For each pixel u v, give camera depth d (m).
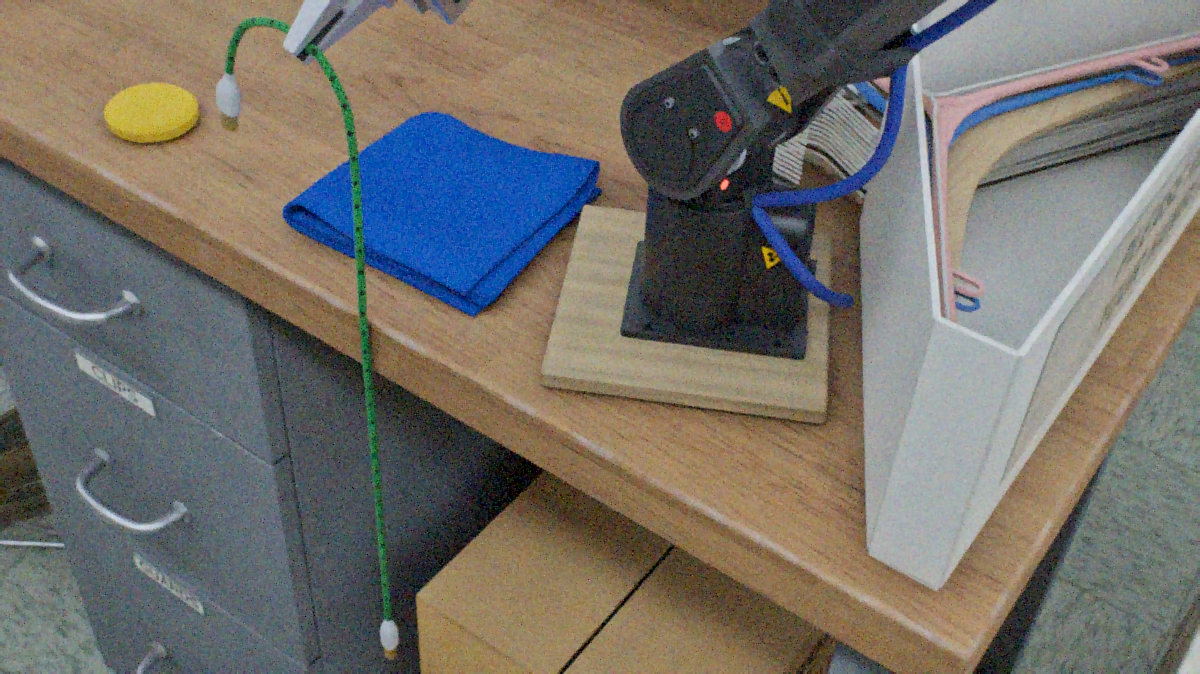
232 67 0.706
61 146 0.858
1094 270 0.587
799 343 0.725
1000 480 0.635
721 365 0.717
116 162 0.847
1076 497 0.707
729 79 0.604
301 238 0.800
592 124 0.904
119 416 1.122
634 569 1.126
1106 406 0.726
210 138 0.871
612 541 1.147
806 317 0.741
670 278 0.713
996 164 0.847
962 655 0.605
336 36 0.664
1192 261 0.823
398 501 1.180
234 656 1.267
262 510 1.054
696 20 1.014
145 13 0.983
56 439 1.238
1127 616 1.744
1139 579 1.789
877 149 0.634
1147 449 1.967
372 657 1.269
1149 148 0.905
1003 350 0.529
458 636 1.088
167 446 1.097
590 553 1.137
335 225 0.784
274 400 0.969
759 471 0.679
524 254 0.783
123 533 1.267
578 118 0.909
